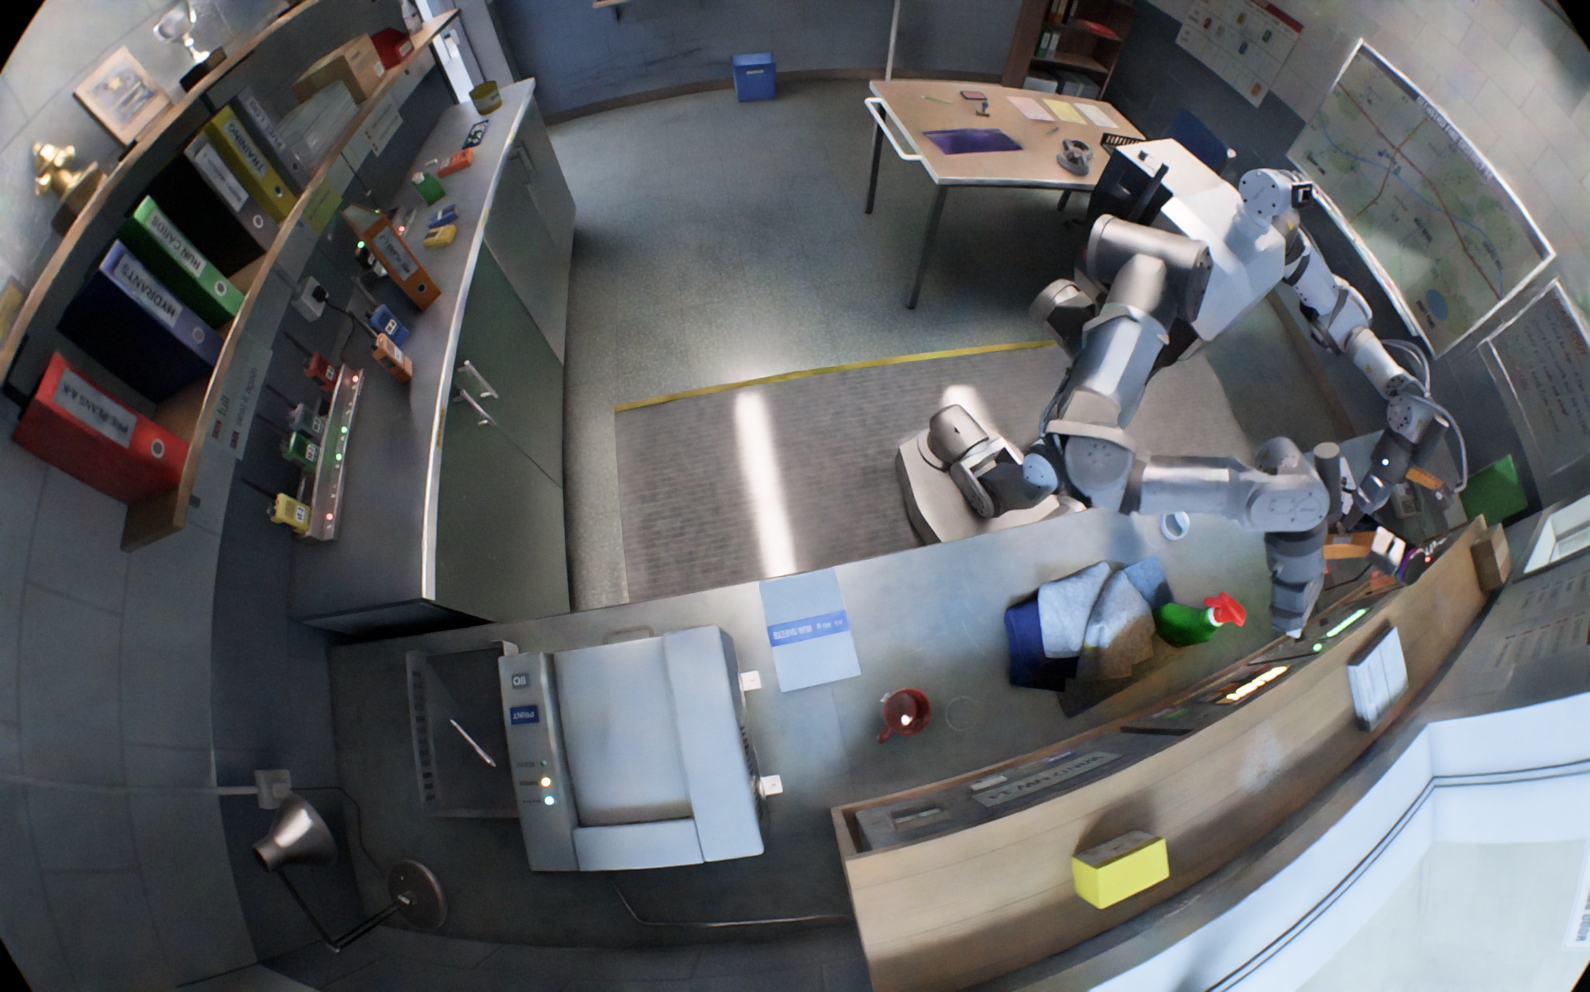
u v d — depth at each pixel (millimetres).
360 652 906
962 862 542
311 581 821
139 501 396
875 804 817
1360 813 404
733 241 2328
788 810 837
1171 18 2016
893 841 609
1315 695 590
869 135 2713
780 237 2338
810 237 2339
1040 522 1031
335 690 870
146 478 359
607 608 963
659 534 1807
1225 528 1028
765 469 1897
